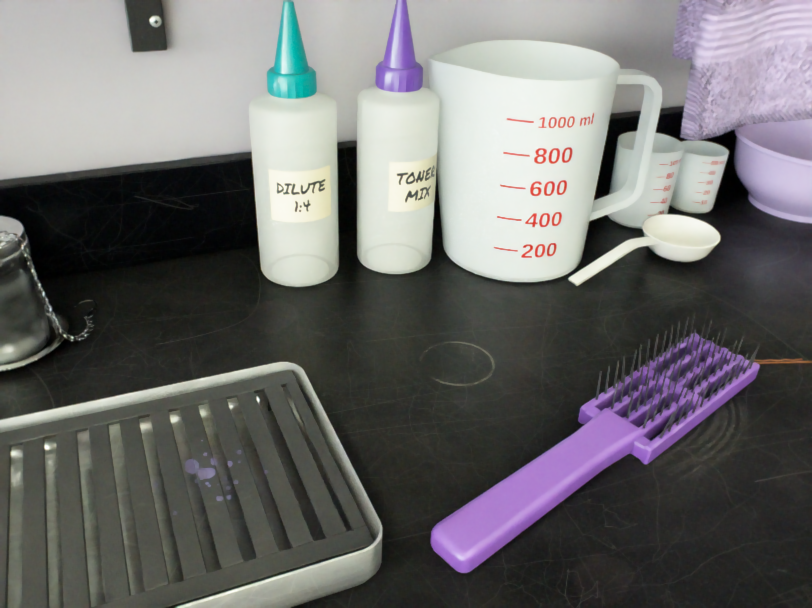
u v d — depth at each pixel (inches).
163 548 12.59
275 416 14.46
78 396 15.97
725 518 13.67
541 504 13.20
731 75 15.07
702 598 12.17
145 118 19.70
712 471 14.71
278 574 11.37
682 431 15.32
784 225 24.80
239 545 12.70
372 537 12.60
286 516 12.30
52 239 19.62
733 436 15.62
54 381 16.38
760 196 25.26
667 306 20.05
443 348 18.00
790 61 15.64
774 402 16.65
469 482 14.23
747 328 19.25
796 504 14.02
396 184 19.48
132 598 10.86
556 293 20.42
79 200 19.39
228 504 13.48
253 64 20.12
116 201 19.79
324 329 18.52
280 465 13.30
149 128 19.87
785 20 15.23
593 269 20.97
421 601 11.95
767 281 21.44
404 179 19.43
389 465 14.55
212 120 20.43
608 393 15.99
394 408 16.02
